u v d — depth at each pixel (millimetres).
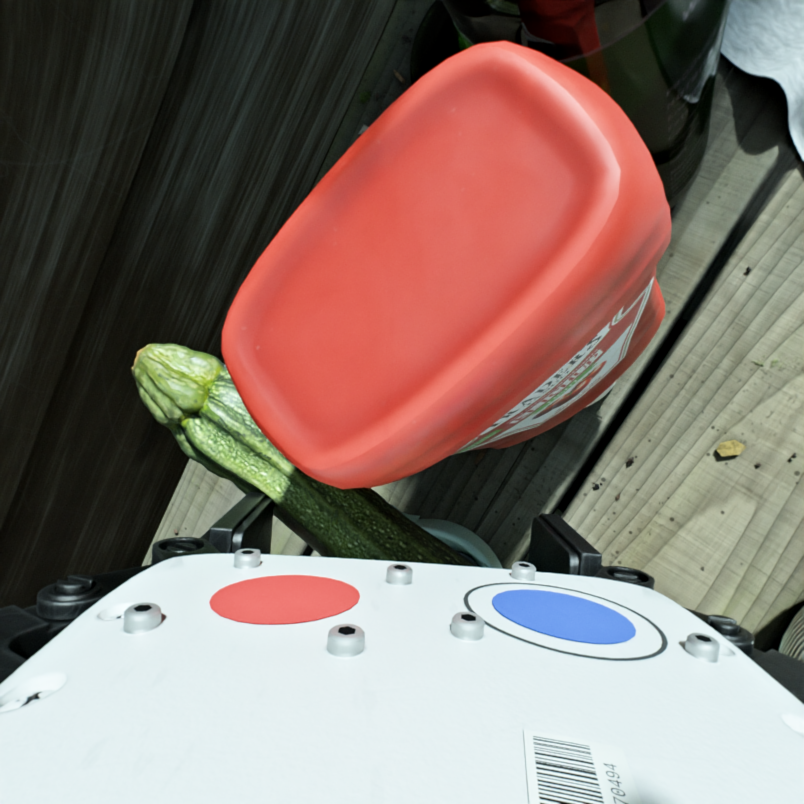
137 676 59
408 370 91
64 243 258
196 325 353
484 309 86
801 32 203
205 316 355
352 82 344
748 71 208
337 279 96
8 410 280
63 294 270
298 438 99
